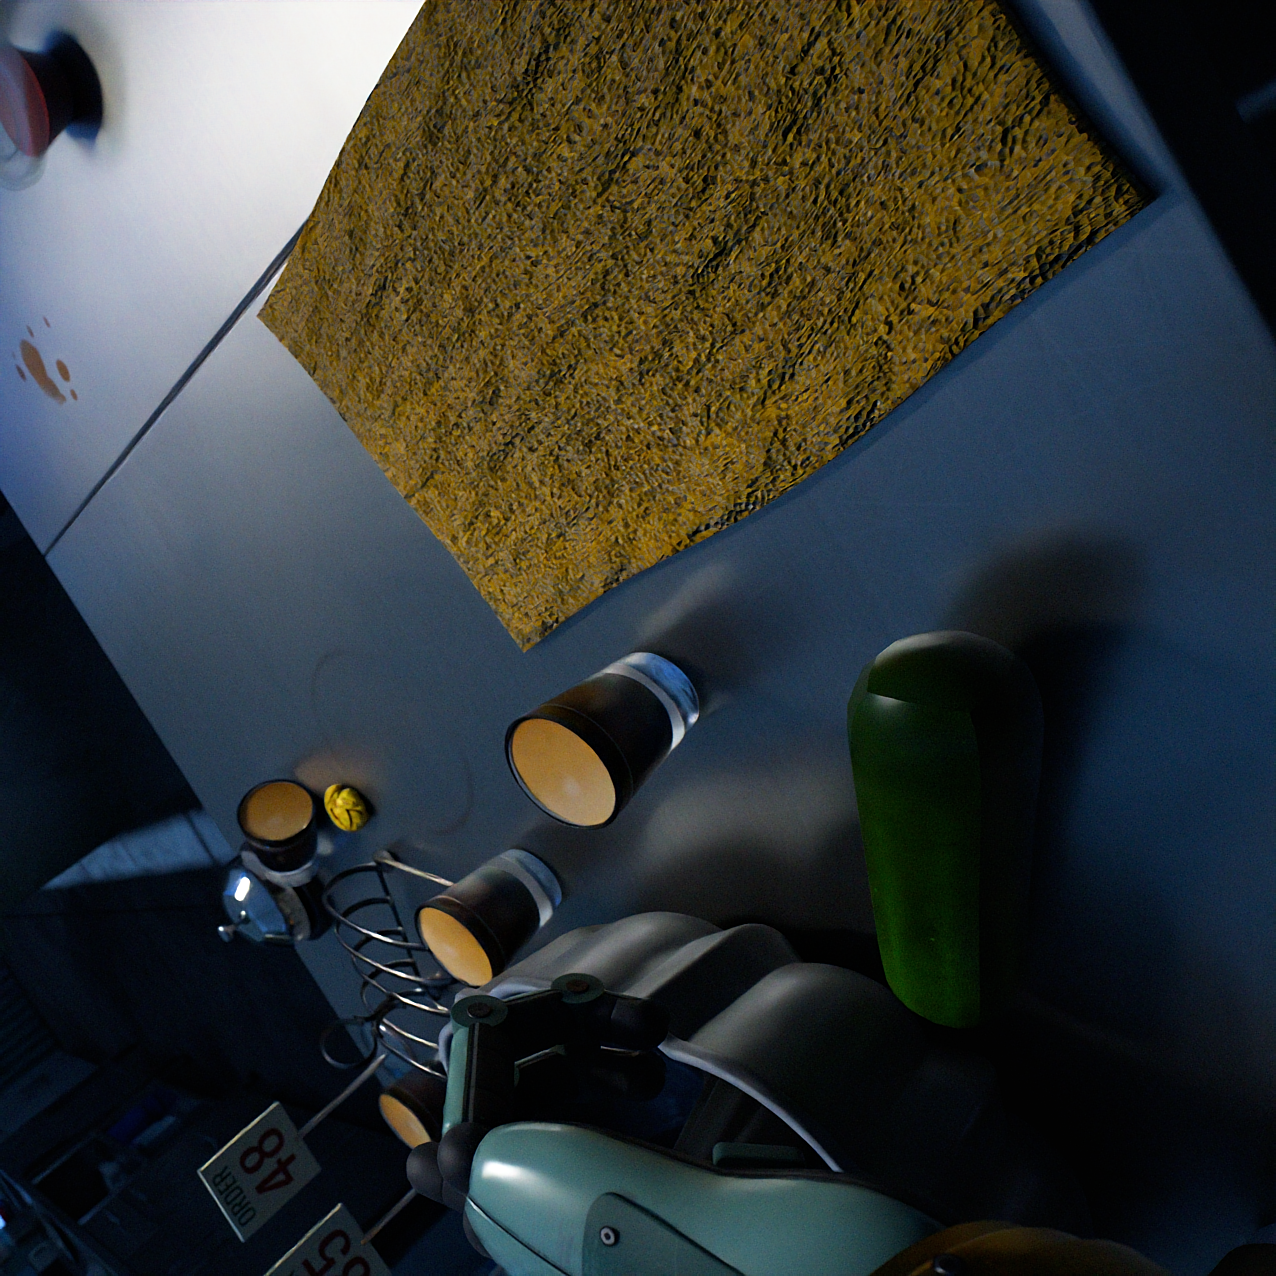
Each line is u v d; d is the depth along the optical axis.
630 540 0.407
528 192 0.366
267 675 0.683
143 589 0.753
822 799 0.408
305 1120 3.493
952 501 0.318
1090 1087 0.384
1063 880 0.352
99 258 0.587
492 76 0.354
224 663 0.718
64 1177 4.606
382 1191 2.865
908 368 0.303
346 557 0.556
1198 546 0.278
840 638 0.368
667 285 0.346
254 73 0.436
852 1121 0.365
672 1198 0.193
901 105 0.273
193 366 0.573
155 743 2.140
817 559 0.359
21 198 0.615
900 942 0.361
